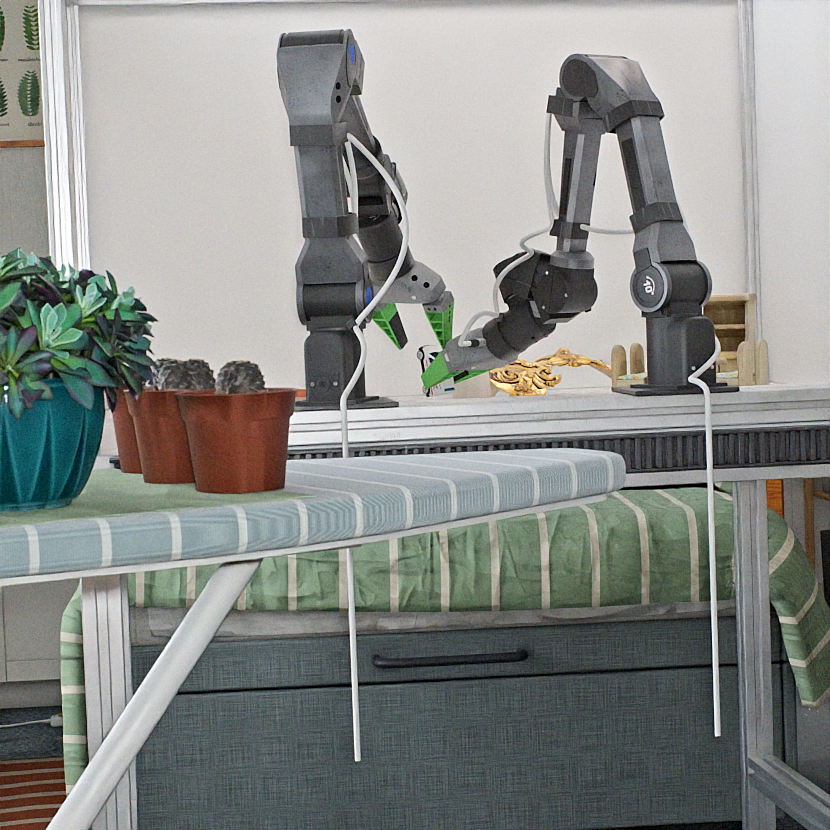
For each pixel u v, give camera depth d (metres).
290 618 3.719
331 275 2.444
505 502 1.501
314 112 2.375
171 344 3.406
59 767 4.586
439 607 3.687
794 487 5.825
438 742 3.729
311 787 3.715
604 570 3.713
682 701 3.762
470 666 3.726
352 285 2.445
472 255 3.465
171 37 3.379
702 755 3.770
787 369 3.390
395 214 2.730
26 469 1.327
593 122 2.601
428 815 3.735
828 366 3.189
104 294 1.382
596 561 3.713
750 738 3.518
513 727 3.739
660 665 3.755
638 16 3.481
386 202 2.657
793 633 3.712
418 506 1.422
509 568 3.700
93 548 1.270
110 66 3.368
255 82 3.401
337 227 2.418
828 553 5.703
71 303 1.407
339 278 2.444
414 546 3.699
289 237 3.422
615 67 2.563
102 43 3.364
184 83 3.386
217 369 3.418
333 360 2.425
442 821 3.738
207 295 3.409
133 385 1.364
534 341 2.718
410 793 3.730
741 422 2.497
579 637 3.739
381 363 3.454
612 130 2.564
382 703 3.717
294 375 3.436
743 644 3.513
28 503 1.341
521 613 3.753
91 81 3.365
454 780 3.736
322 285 2.453
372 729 3.718
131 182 3.383
